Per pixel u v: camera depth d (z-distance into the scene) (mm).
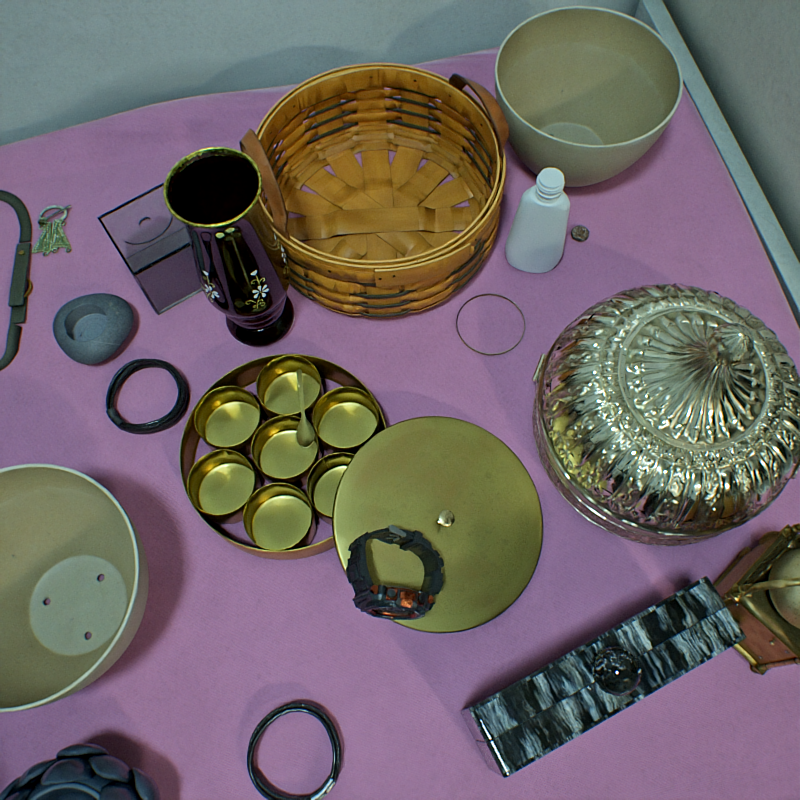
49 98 915
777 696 640
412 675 651
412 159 854
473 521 677
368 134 857
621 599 672
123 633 555
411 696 644
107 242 820
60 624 665
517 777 620
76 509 656
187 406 743
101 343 739
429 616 647
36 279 804
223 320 782
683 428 608
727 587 614
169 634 666
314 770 623
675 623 555
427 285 722
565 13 785
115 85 921
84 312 762
